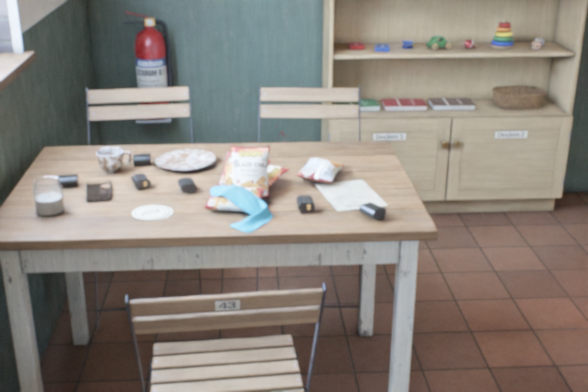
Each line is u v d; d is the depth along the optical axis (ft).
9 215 7.090
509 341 9.637
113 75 12.899
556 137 12.635
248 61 12.938
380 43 12.874
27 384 7.300
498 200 13.260
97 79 12.909
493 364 9.184
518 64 13.185
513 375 8.983
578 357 9.318
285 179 7.930
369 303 9.566
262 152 7.378
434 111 12.658
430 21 12.825
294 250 6.964
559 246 12.100
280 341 6.961
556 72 13.010
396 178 7.957
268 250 6.950
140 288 10.868
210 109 13.212
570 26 12.412
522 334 9.784
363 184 7.785
